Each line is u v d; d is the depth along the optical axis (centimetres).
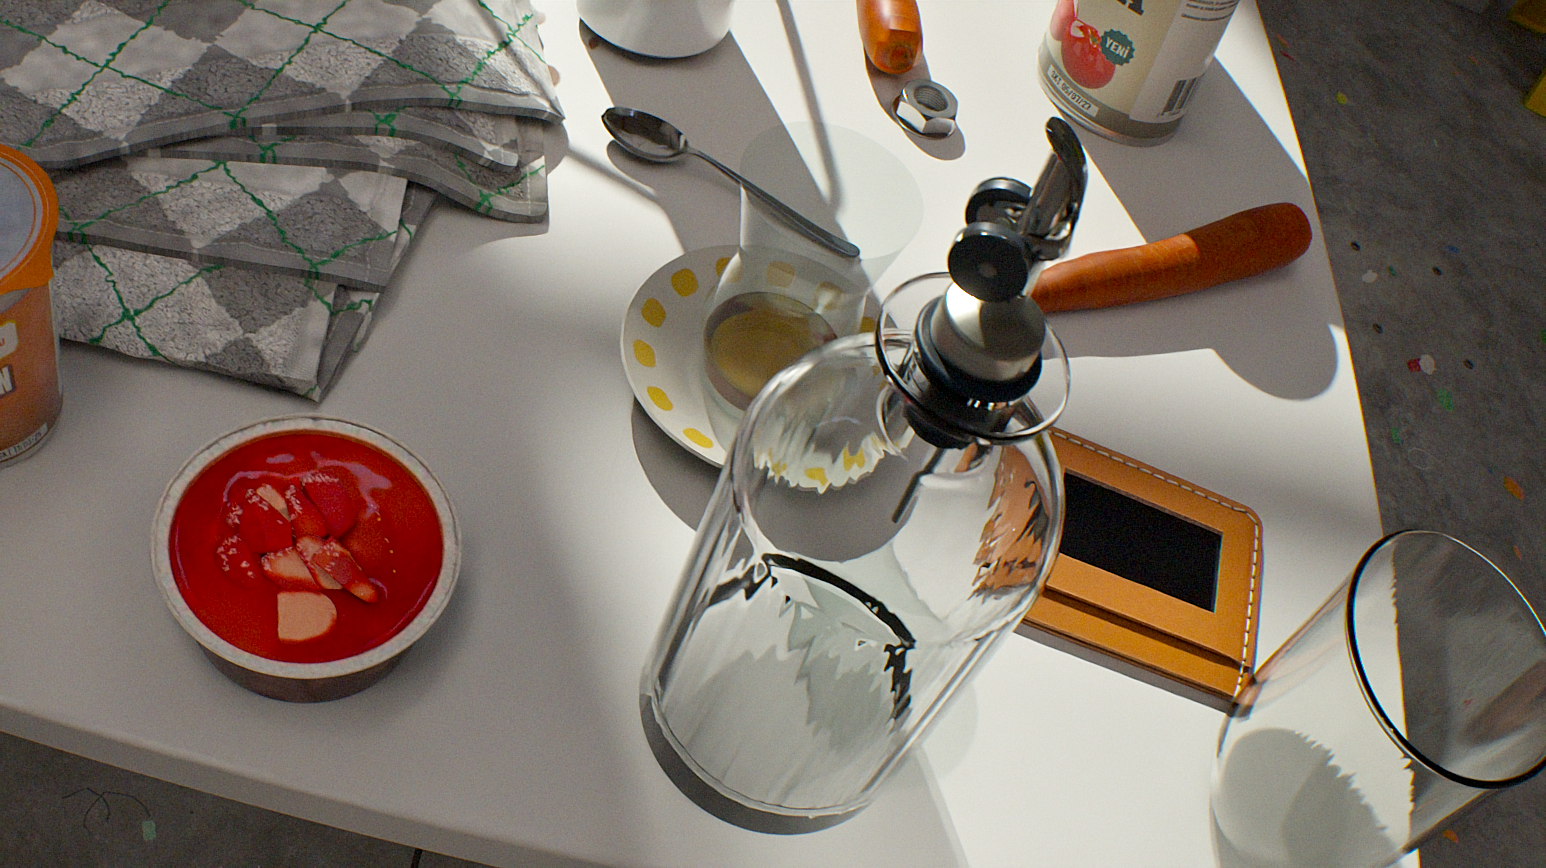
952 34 62.2
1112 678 42.7
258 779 39.9
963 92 59.7
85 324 47.8
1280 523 46.6
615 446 47.3
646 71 58.8
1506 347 157.8
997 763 40.8
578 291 51.3
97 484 45.3
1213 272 51.8
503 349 49.5
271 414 47.3
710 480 46.7
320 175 51.1
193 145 51.2
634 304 48.9
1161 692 42.3
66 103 51.0
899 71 58.9
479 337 49.7
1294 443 49.0
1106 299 51.2
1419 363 154.6
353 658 38.6
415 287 50.9
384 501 42.0
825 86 59.1
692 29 57.4
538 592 43.8
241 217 49.7
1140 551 45.0
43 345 42.7
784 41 60.8
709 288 50.4
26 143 49.3
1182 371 50.8
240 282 48.5
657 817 39.5
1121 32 55.0
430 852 114.7
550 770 40.3
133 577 43.3
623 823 39.4
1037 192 25.2
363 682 40.7
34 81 51.3
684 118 57.2
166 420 46.9
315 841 114.7
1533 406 151.6
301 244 49.1
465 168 52.8
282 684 39.8
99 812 114.9
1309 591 44.9
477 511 45.5
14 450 44.8
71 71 52.1
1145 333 51.9
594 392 48.6
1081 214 55.6
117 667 41.5
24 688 40.8
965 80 60.3
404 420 47.5
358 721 40.9
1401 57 196.8
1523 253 170.0
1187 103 57.5
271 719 40.8
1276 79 63.2
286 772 39.8
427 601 40.0
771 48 60.4
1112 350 51.2
